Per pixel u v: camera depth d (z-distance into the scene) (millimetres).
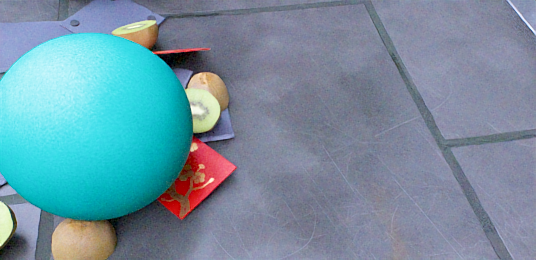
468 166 650
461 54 788
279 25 816
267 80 735
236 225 581
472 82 749
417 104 716
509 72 765
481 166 651
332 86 733
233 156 644
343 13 843
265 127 677
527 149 673
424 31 820
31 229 570
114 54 488
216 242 567
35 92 462
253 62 758
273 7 846
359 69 758
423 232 587
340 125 685
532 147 675
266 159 643
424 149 665
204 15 824
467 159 658
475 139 680
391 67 763
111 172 470
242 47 779
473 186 631
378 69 760
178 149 513
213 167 613
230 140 660
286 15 834
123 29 737
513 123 701
